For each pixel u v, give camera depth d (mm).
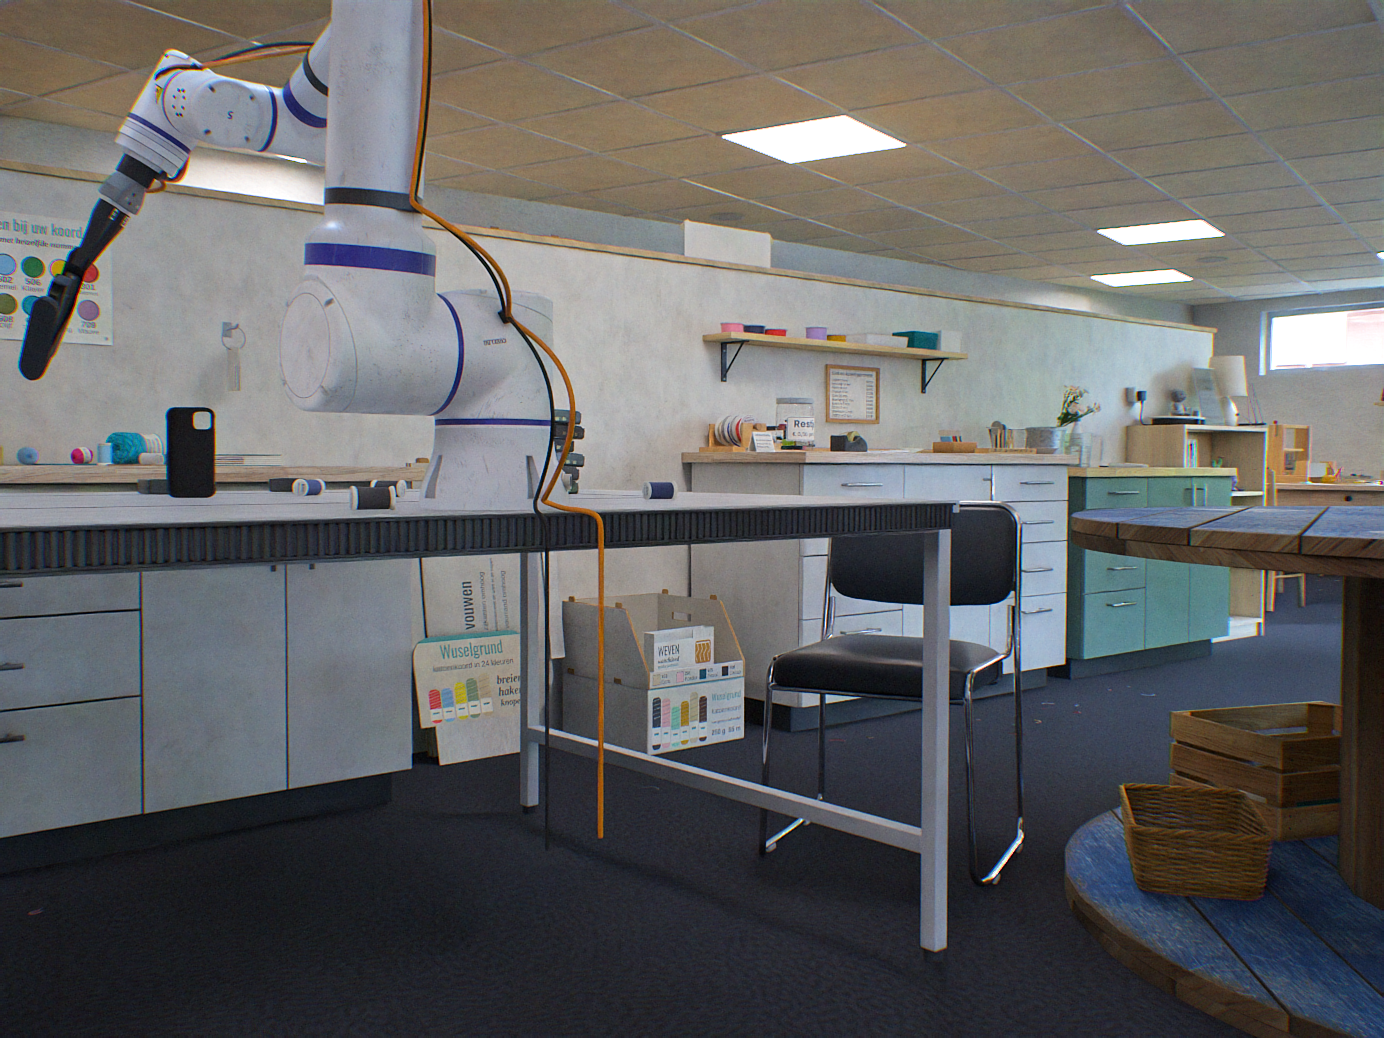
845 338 4874
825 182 6503
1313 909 2392
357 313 1543
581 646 4088
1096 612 5237
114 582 2814
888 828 2335
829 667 2749
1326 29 4218
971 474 4654
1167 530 2137
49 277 3194
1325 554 1873
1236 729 2924
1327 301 10612
